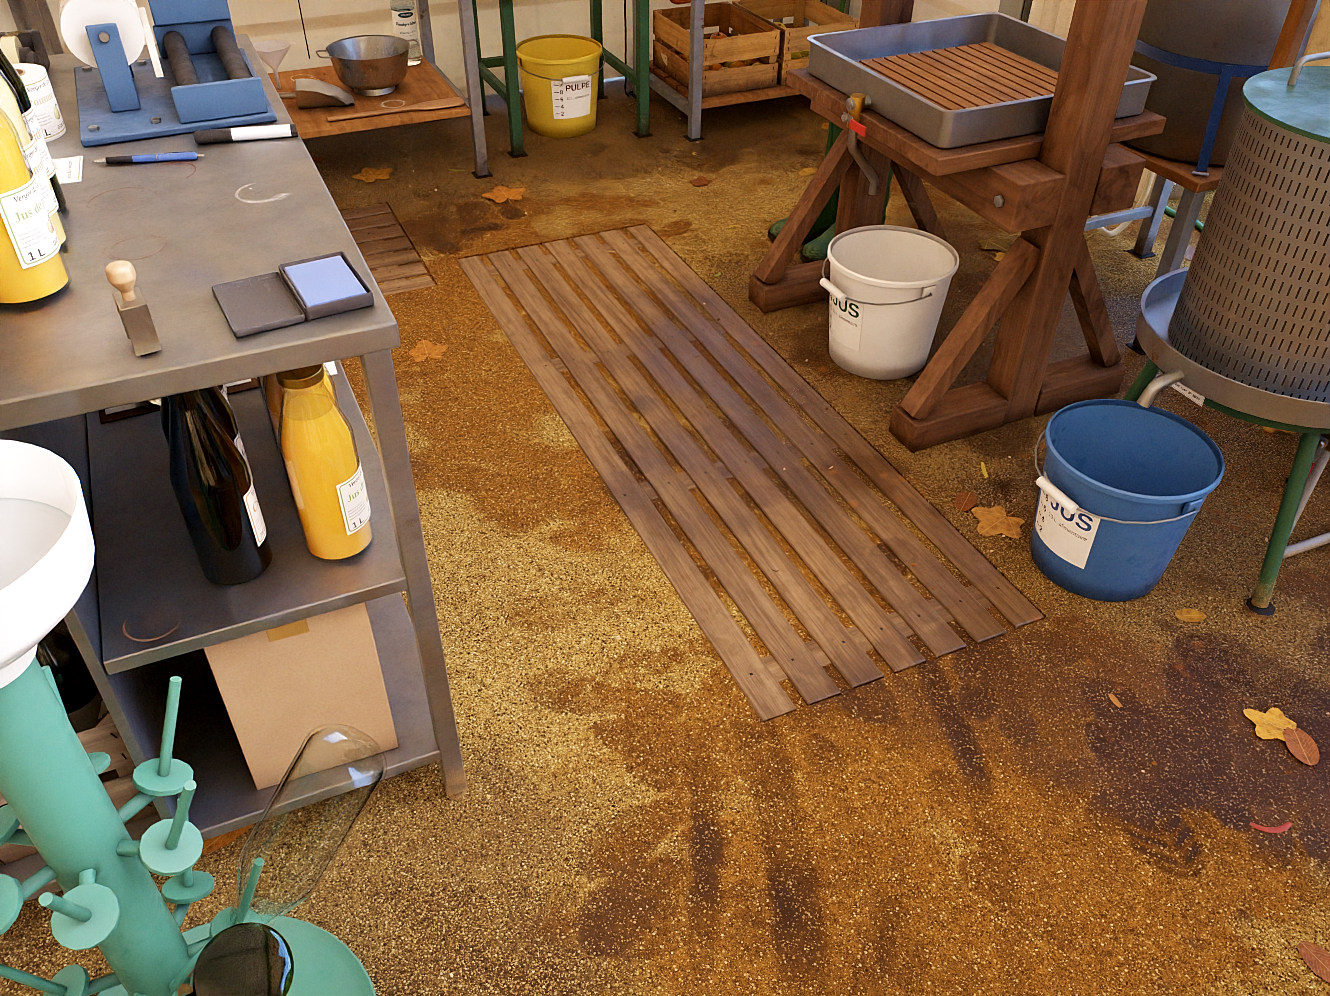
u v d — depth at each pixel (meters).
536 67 3.564
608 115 3.897
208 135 1.466
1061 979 1.411
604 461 2.281
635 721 1.738
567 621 1.912
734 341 2.682
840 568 2.026
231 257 1.213
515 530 2.103
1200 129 2.385
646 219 3.214
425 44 3.681
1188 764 1.681
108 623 1.262
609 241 3.098
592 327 2.717
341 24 3.698
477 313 2.766
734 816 1.601
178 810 0.924
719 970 1.417
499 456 2.291
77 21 1.472
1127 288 2.901
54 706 0.870
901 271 2.615
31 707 0.841
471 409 2.427
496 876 1.521
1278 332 1.706
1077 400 2.449
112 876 0.978
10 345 1.062
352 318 1.109
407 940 1.446
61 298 1.137
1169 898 1.503
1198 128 2.386
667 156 3.599
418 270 2.949
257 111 1.532
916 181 2.756
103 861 0.962
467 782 1.644
